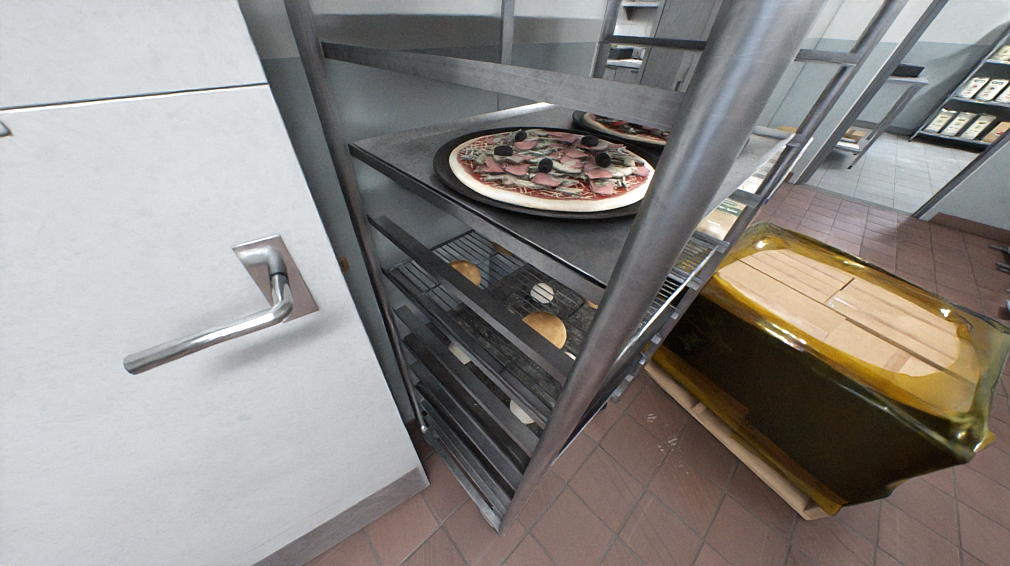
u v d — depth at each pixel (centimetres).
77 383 26.5
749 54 8.2
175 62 18.5
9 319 21.4
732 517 98.3
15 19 14.7
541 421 34.7
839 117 265.2
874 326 96.1
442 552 91.6
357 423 55.7
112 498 36.3
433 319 46.5
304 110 40.2
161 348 23.5
